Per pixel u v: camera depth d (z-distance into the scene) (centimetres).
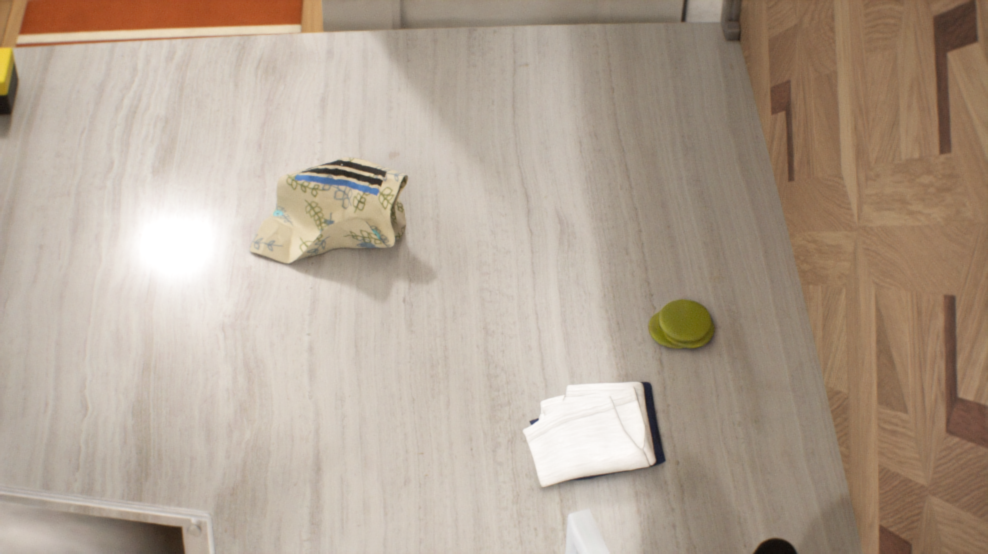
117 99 216.9
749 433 182.3
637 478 178.3
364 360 188.5
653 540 173.1
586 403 181.8
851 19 168.6
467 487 177.3
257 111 215.4
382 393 185.5
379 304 194.0
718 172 208.8
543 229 202.0
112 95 217.4
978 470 134.9
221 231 201.4
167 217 202.8
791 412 184.2
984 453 133.4
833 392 182.9
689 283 196.6
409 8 241.9
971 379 136.2
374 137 212.3
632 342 190.6
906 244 153.5
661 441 181.5
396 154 210.3
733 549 172.4
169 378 186.5
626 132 213.4
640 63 222.3
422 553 171.8
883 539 164.1
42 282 195.7
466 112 215.5
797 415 183.9
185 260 198.2
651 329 190.9
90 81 219.3
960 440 139.5
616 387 184.3
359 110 215.6
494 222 202.7
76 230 201.3
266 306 193.6
